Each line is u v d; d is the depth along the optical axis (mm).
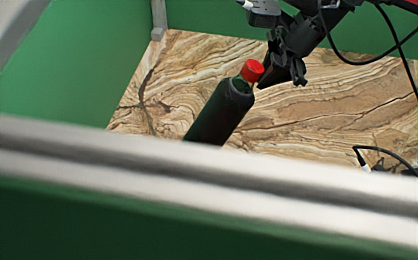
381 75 1644
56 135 256
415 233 219
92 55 1398
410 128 1513
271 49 1061
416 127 1514
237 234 224
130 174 241
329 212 226
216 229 225
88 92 1406
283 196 240
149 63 1705
